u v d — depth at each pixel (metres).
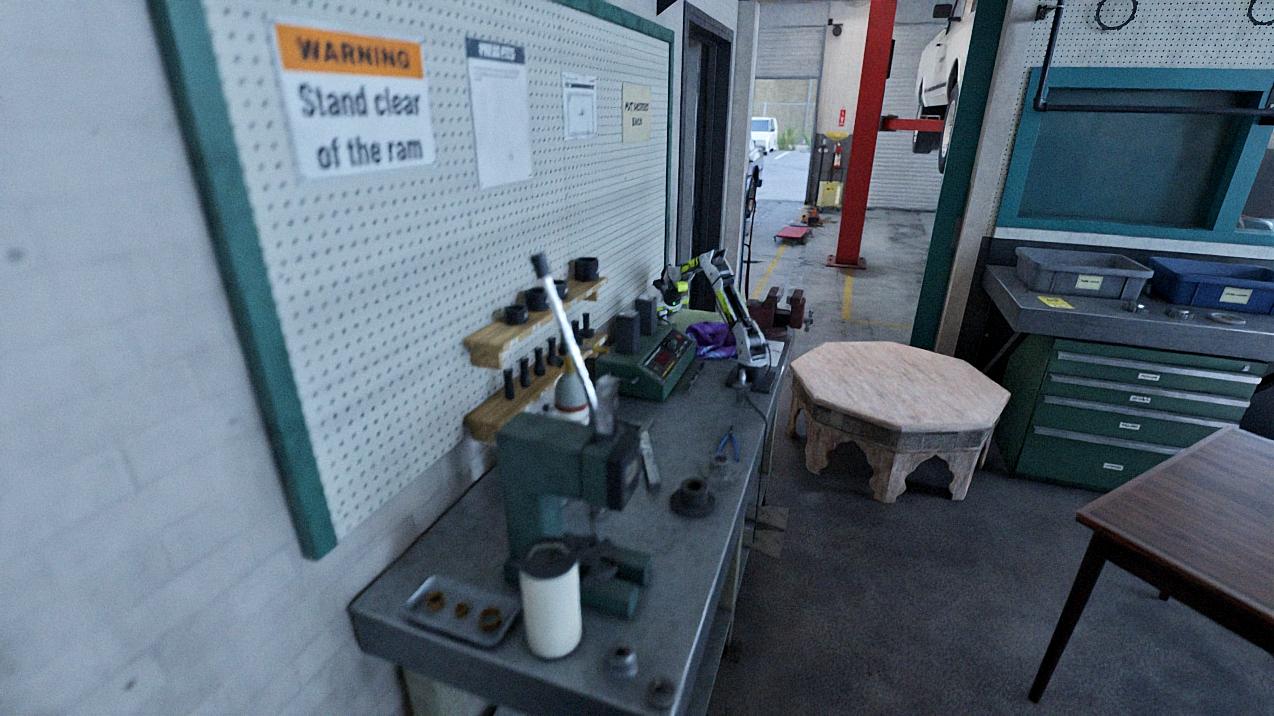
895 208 10.863
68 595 0.607
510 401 1.293
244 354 0.762
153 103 0.621
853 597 2.169
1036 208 3.231
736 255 3.763
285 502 0.861
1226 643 1.951
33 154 0.531
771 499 2.724
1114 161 3.023
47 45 0.528
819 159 11.128
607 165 1.760
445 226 1.086
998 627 2.034
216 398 0.738
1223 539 1.400
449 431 1.190
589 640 0.941
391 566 1.092
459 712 1.197
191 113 0.635
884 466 2.641
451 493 1.269
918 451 2.572
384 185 0.928
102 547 0.634
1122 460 2.644
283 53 0.728
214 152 0.660
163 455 0.685
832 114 10.757
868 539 2.467
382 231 0.938
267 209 0.743
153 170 0.632
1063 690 1.802
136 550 0.669
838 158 10.883
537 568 0.853
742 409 1.678
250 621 0.829
